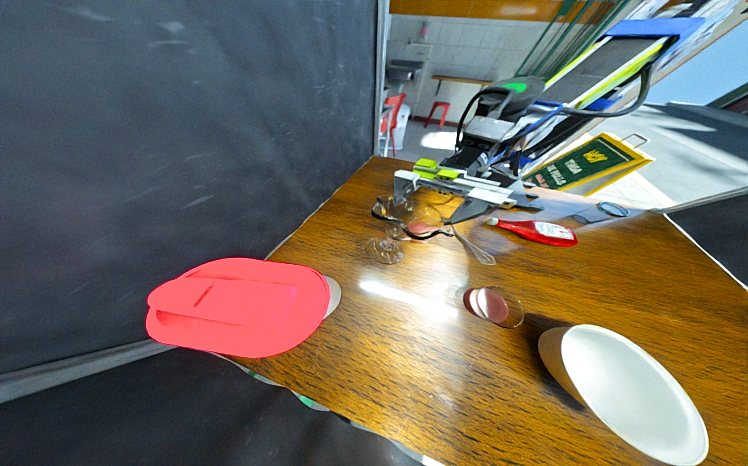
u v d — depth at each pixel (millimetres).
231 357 245
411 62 2349
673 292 356
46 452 108
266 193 281
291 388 227
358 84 387
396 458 184
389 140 2265
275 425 175
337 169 472
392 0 1913
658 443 172
